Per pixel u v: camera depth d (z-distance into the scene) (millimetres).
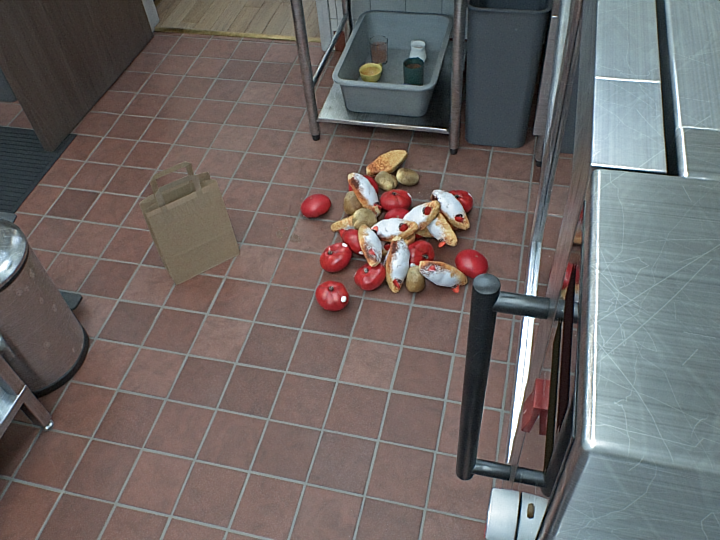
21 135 2844
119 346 2090
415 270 2093
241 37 3245
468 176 2487
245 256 2301
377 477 1753
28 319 1804
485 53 2285
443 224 2175
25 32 2498
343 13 2864
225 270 2265
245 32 3271
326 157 2614
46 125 2683
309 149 2653
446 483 1730
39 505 1771
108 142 2774
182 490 1770
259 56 3122
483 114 2477
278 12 3376
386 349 2012
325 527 1678
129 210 2497
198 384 1978
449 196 2260
